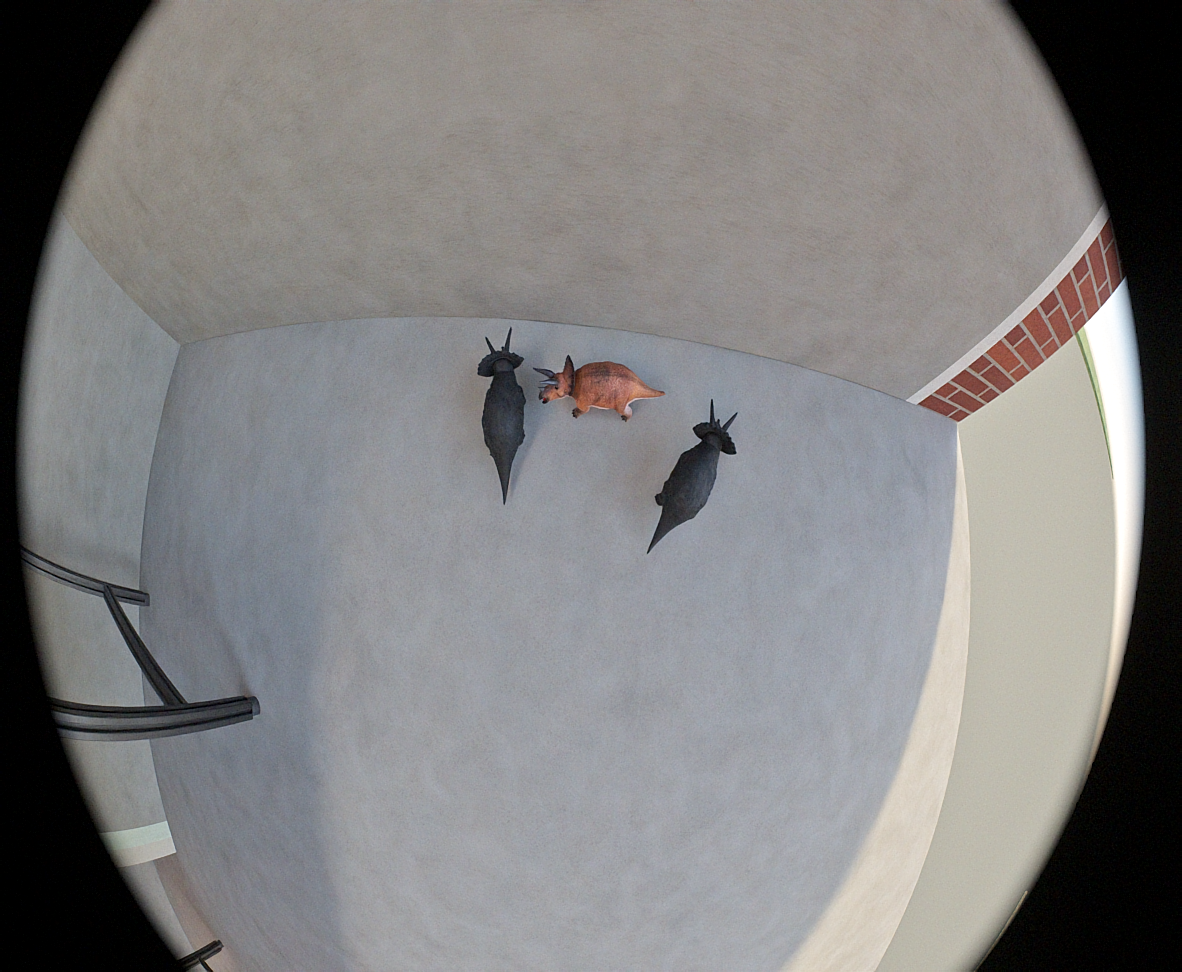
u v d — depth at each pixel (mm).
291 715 454
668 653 508
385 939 342
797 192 319
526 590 528
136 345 426
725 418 593
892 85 155
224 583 500
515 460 572
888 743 445
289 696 463
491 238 461
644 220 412
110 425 339
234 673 457
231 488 549
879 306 419
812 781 444
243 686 454
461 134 317
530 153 342
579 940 377
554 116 300
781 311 504
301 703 463
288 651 484
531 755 469
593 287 537
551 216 423
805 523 553
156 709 185
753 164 308
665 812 446
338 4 147
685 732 478
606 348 619
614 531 549
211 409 594
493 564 535
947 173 186
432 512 551
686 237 424
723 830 433
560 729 480
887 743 445
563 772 464
